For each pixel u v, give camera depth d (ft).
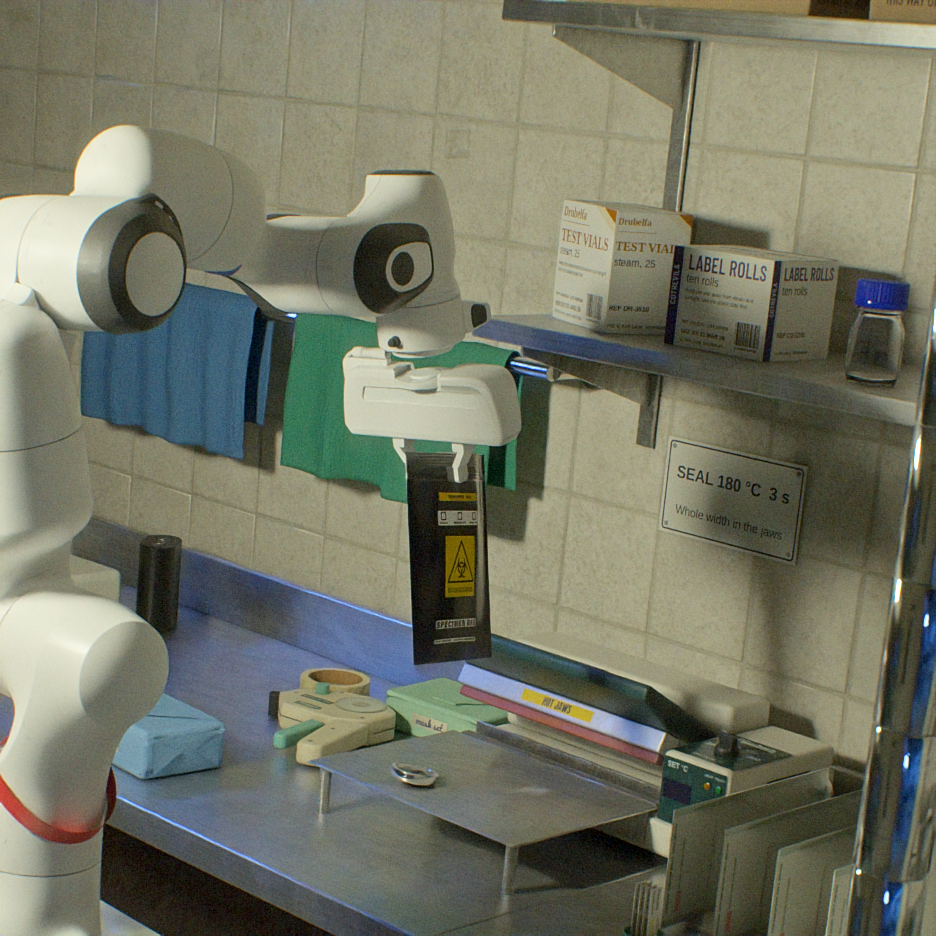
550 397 9.390
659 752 8.058
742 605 8.788
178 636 10.606
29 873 6.175
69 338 5.984
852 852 7.362
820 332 7.976
